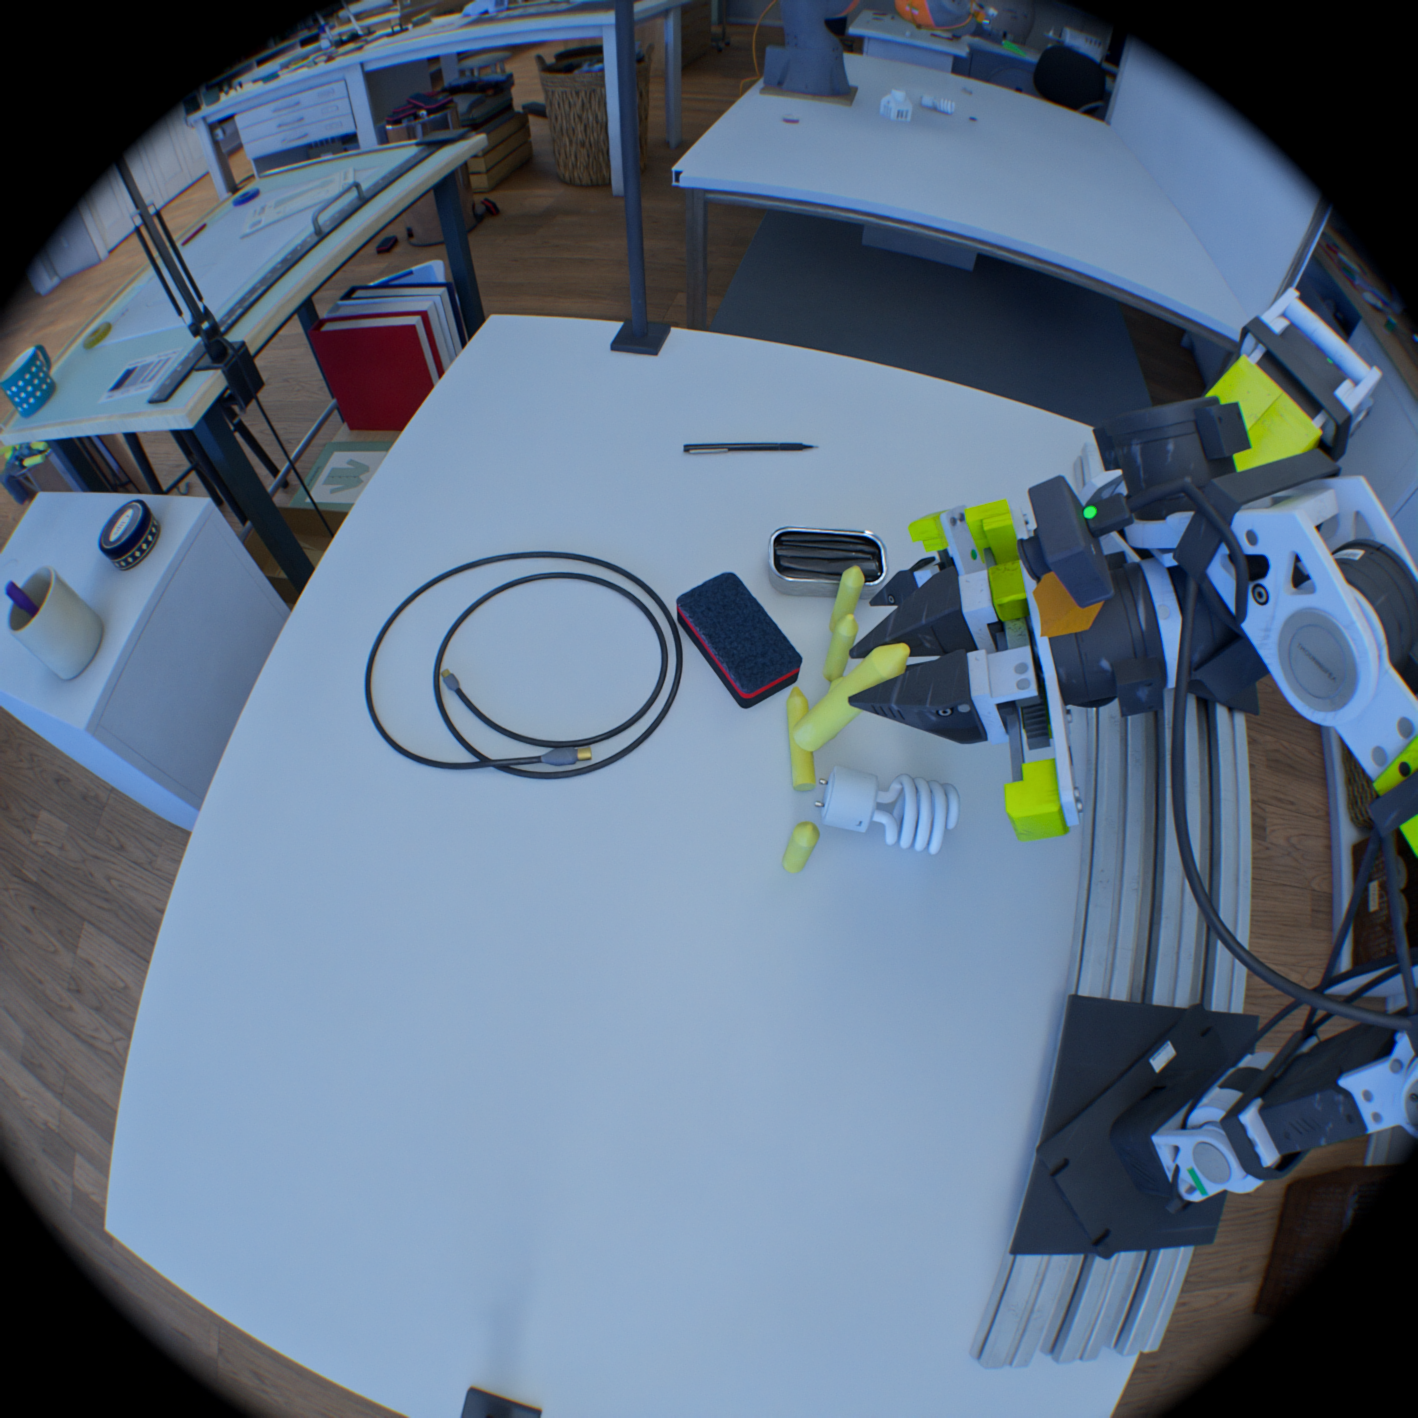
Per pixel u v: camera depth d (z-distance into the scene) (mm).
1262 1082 291
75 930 1227
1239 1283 909
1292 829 1358
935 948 540
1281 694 1511
